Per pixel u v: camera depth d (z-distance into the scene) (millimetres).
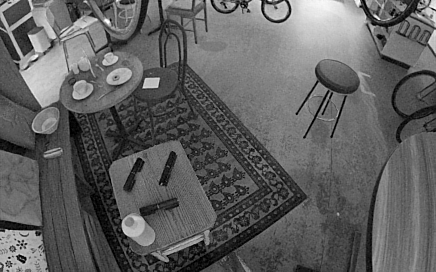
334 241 1488
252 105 2295
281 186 1768
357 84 1579
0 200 873
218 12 3620
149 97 1680
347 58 2948
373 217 558
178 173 1075
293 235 1532
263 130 2108
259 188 1757
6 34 1170
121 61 1503
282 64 2742
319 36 3279
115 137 1971
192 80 2498
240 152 1954
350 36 3402
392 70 2883
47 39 2882
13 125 1260
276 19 3543
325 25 3564
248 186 1767
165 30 3080
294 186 1767
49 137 1478
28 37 2731
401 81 1982
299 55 2892
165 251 1180
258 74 2599
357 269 1342
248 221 1597
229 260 987
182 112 2212
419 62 3172
